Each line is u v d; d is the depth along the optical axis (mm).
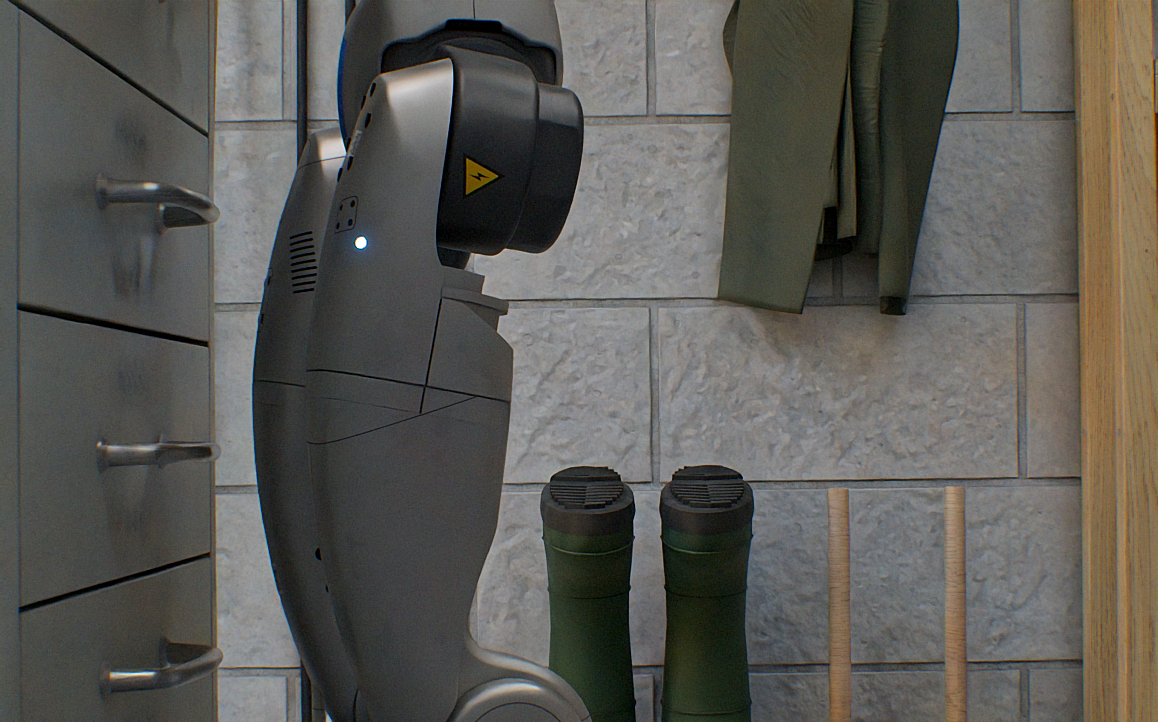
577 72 2864
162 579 1419
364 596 1151
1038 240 2846
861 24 2710
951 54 2853
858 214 2750
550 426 2851
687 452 2847
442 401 1153
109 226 1285
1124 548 2576
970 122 2852
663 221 2856
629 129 2861
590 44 2865
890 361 2845
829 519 2690
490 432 1164
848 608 2684
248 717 2848
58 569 1159
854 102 2723
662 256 2855
